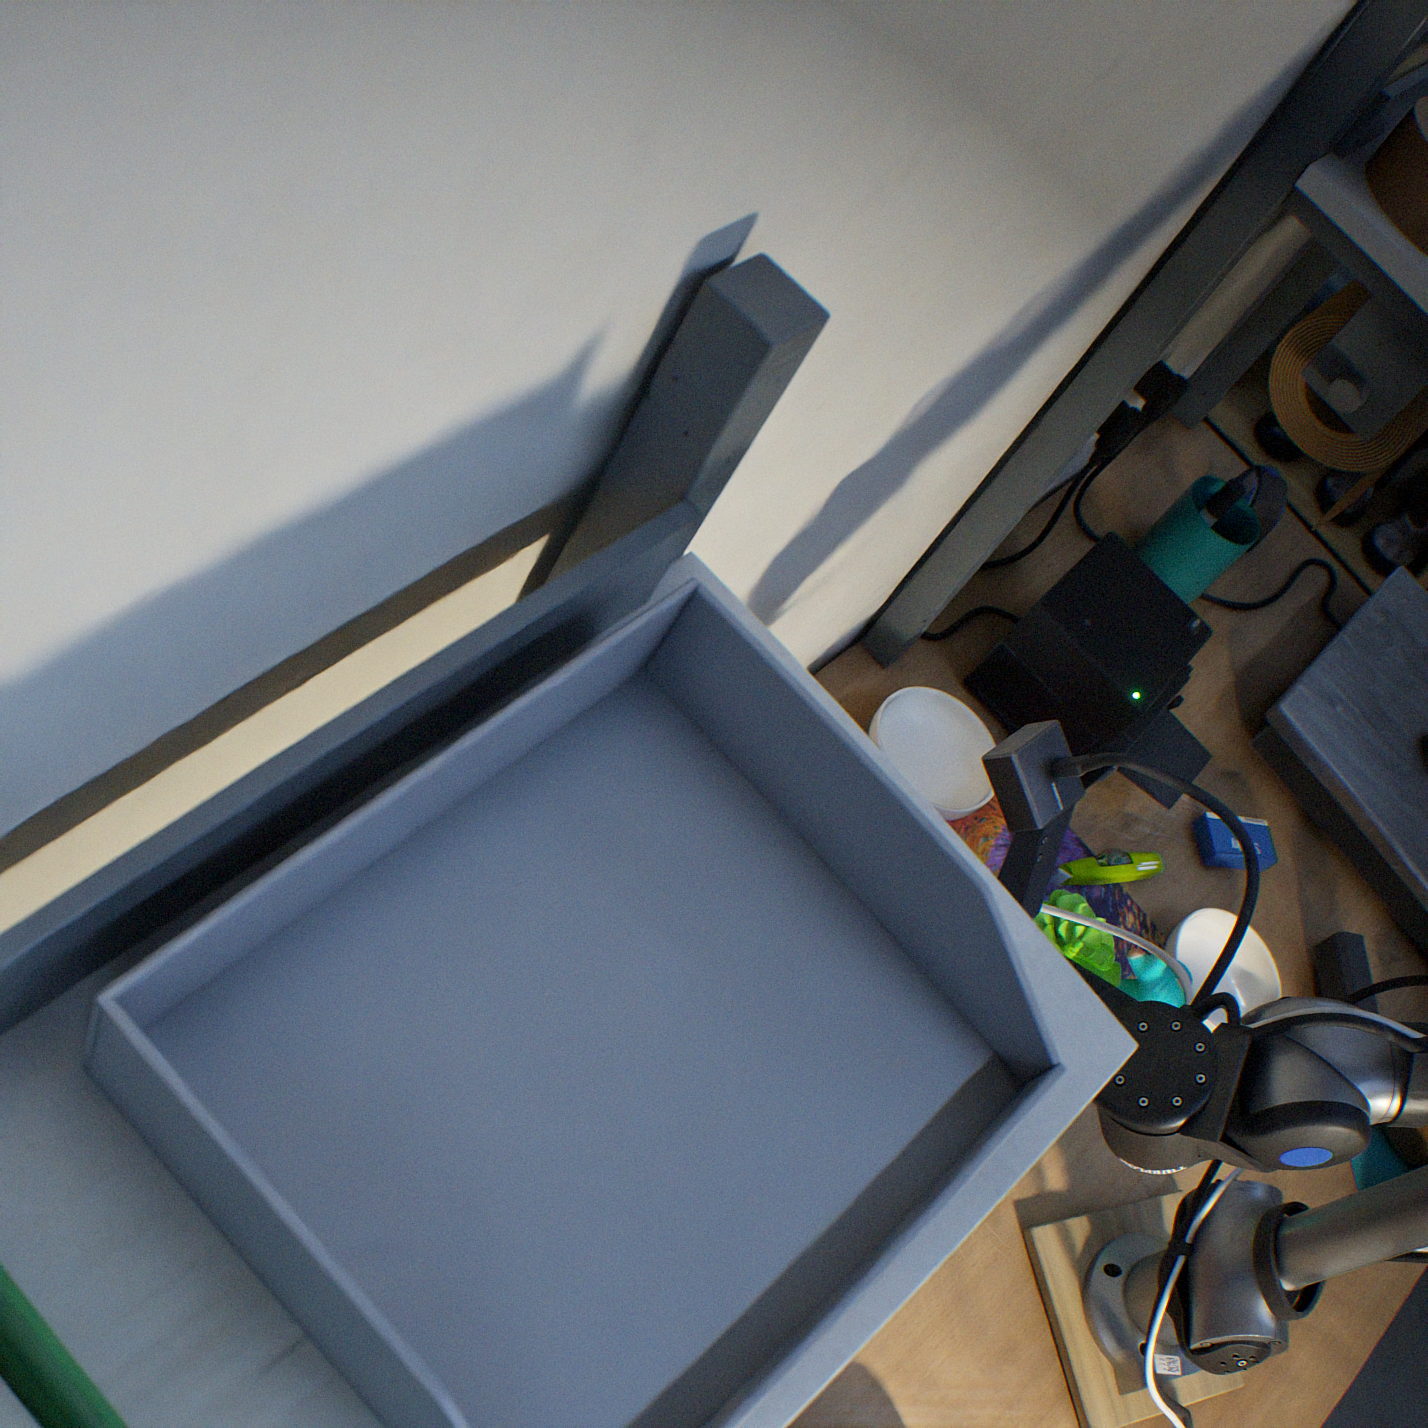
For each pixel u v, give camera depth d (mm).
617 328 454
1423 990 1251
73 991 468
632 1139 473
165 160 266
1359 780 1233
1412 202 736
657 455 504
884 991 504
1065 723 1209
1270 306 1306
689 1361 451
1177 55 572
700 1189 470
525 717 475
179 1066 460
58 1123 453
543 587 482
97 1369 431
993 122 506
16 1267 438
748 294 447
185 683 464
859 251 530
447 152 319
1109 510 1386
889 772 541
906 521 1015
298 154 288
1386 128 786
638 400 514
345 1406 437
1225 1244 969
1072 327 872
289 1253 411
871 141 454
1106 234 743
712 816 517
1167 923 1224
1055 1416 1059
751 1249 466
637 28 321
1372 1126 1187
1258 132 780
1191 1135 730
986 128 506
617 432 526
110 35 231
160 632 426
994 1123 486
